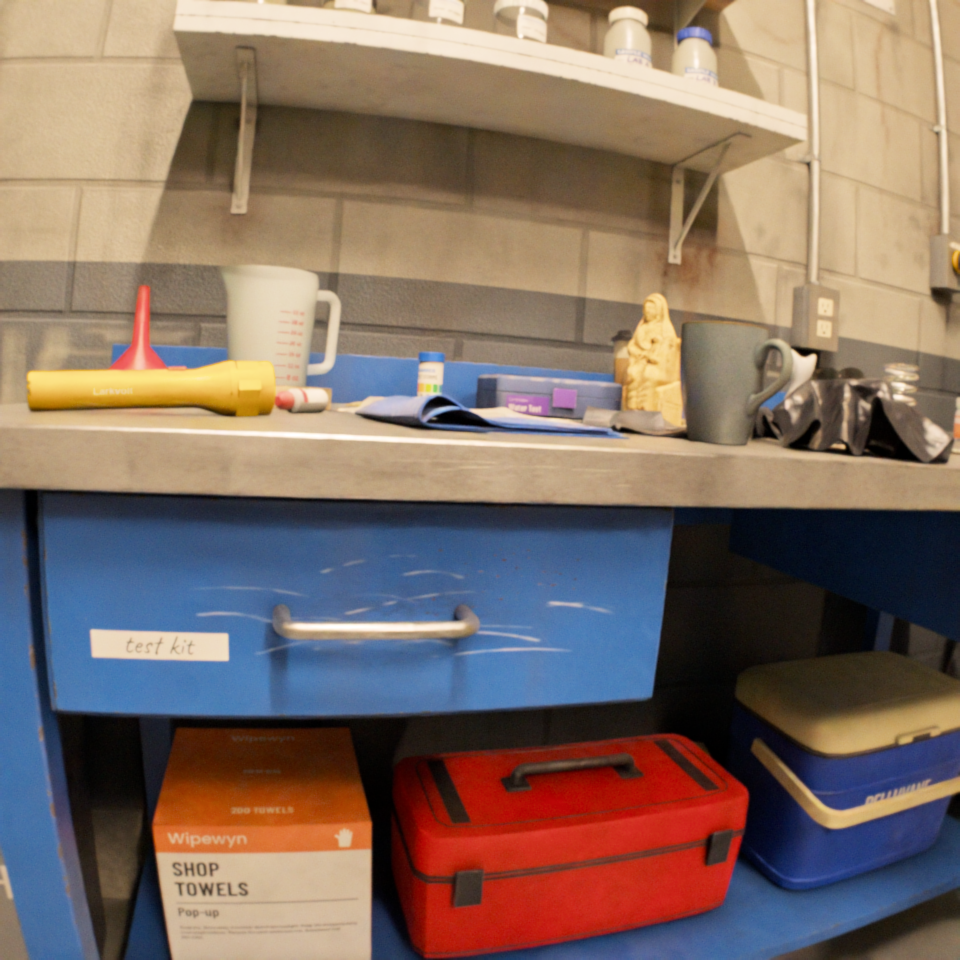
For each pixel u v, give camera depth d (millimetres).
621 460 472
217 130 1005
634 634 527
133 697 438
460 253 1129
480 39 848
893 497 543
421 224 1107
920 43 1326
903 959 1022
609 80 899
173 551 435
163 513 430
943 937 1062
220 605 446
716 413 609
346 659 473
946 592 728
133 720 1084
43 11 898
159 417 496
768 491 507
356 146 1064
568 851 849
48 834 441
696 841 899
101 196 973
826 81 1268
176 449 400
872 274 1348
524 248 1155
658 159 1180
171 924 736
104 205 976
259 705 461
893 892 953
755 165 1246
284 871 765
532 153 1137
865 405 638
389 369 1106
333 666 471
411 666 485
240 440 409
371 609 473
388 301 1110
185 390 528
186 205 1010
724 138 1037
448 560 482
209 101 994
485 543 487
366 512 464
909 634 1504
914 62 1326
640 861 881
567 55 880
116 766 1085
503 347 1167
